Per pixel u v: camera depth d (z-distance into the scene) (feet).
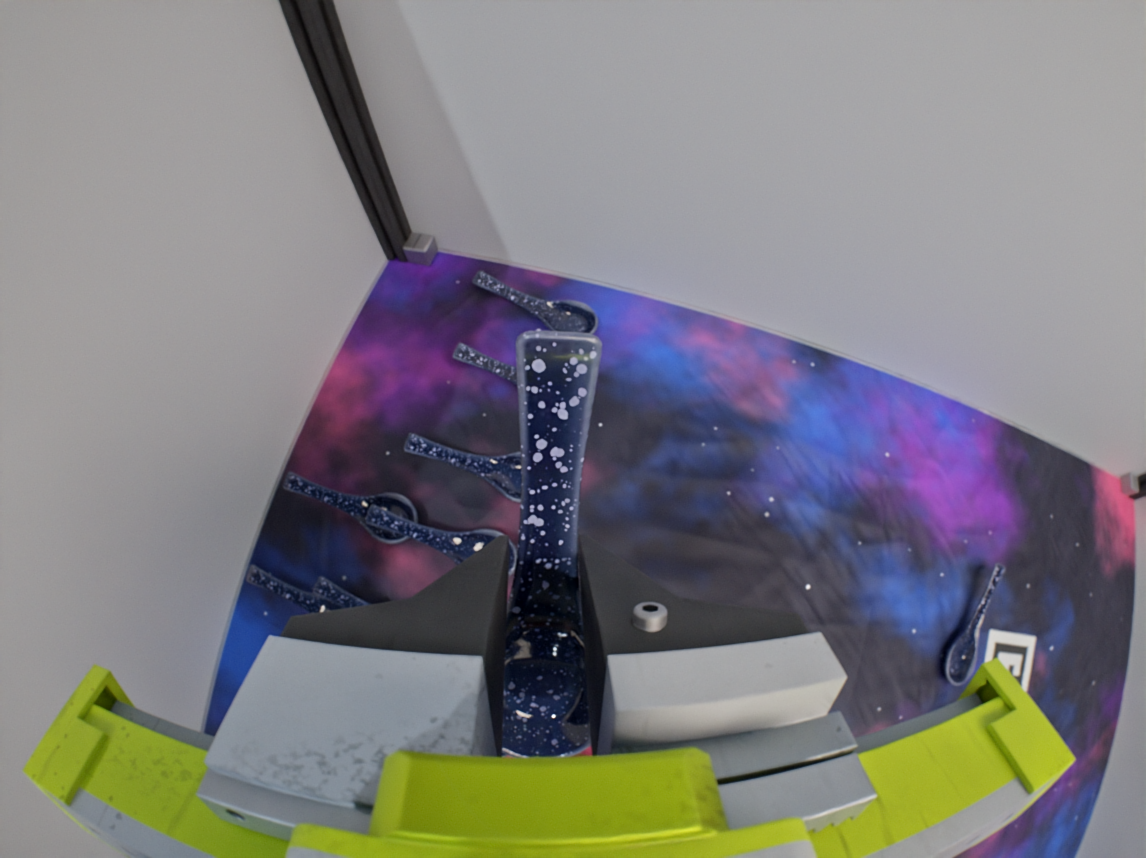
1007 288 1.014
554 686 0.478
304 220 1.251
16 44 0.219
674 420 1.534
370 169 1.332
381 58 1.014
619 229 1.452
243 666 1.242
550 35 0.886
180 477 1.027
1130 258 0.642
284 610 1.317
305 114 1.062
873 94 0.754
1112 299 0.785
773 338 1.643
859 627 1.280
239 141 0.886
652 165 1.182
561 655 0.464
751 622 0.262
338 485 1.465
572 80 0.996
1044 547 1.319
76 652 0.667
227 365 1.125
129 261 0.712
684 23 0.776
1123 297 0.749
